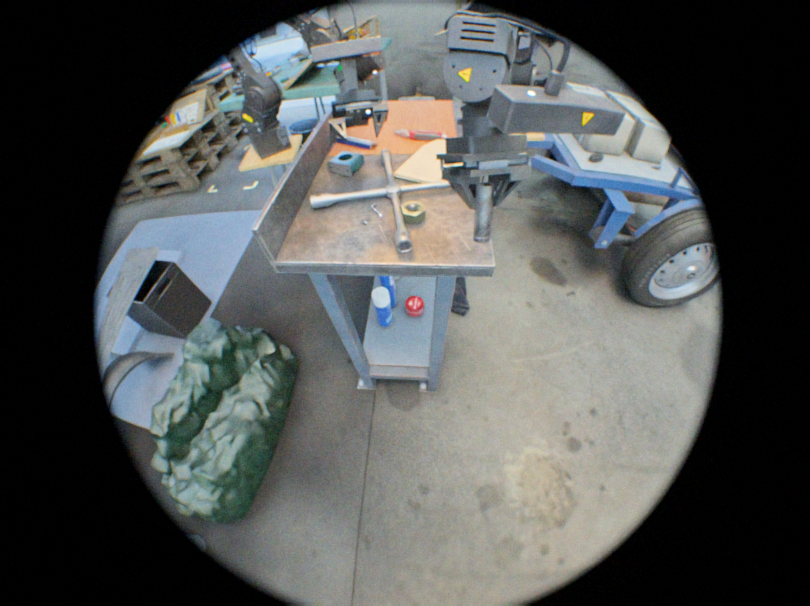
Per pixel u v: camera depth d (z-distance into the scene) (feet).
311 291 4.977
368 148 2.395
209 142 8.199
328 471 3.339
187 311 4.366
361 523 3.005
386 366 3.520
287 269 1.706
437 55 8.588
